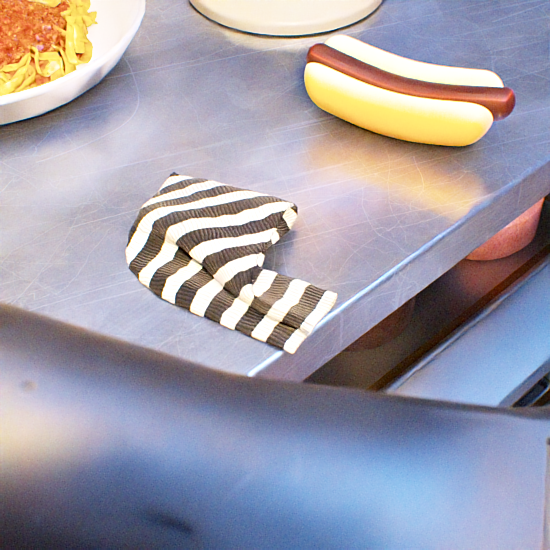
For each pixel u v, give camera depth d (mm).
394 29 875
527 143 765
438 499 307
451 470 313
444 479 311
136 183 739
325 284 666
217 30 877
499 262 1251
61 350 313
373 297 670
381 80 756
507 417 329
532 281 1232
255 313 645
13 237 701
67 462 295
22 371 303
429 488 309
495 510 308
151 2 910
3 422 295
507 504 310
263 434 310
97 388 306
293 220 704
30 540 298
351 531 299
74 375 307
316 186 734
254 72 833
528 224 1238
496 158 753
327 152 760
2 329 312
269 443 308
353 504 302
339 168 747
